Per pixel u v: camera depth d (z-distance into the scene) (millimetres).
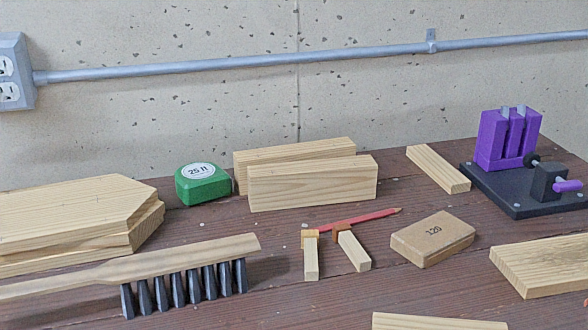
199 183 878
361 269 750
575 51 1132
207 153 1009
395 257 783
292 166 883
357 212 884
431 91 1080
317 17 950
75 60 875
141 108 938
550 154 1064
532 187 887
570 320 675
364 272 754
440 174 954
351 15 965
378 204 905
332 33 971
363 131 1079
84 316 678
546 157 1054
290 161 925
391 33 1001
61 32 851
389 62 1027
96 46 874
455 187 928
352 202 910
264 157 910
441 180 951
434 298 709
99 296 709
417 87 1067
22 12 824
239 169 902
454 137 1146
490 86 1113
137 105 934
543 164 868
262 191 867
